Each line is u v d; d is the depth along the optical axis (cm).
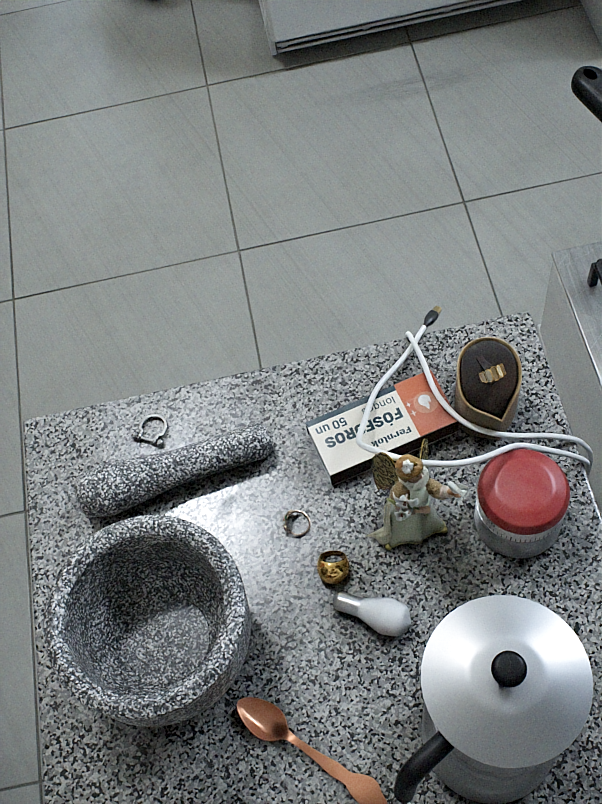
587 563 71.2
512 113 205.9
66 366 188.3
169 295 193.4
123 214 203.9
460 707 51.9
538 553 71.3
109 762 68.2
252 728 67.7
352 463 74.4
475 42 216.1
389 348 80.9
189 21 227.9
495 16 219.1
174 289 194.0
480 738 51.3
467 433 76.8
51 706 70.3
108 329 191.2
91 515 74.6
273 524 74.9
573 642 53.2
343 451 74.9
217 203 202.8
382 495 75.1
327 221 197.8
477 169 200.1
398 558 72.8
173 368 185.7
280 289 191.5
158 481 74.5
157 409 80.5
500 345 73.6
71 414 81.1
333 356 81.1
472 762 55.3
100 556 65.9
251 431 75.6
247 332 187.8
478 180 198.8
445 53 215.4
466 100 208.7
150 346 188.5
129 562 68.5
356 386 79.6
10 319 194.6
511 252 190.1
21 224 205.3
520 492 67.6
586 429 90.9
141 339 189.4
